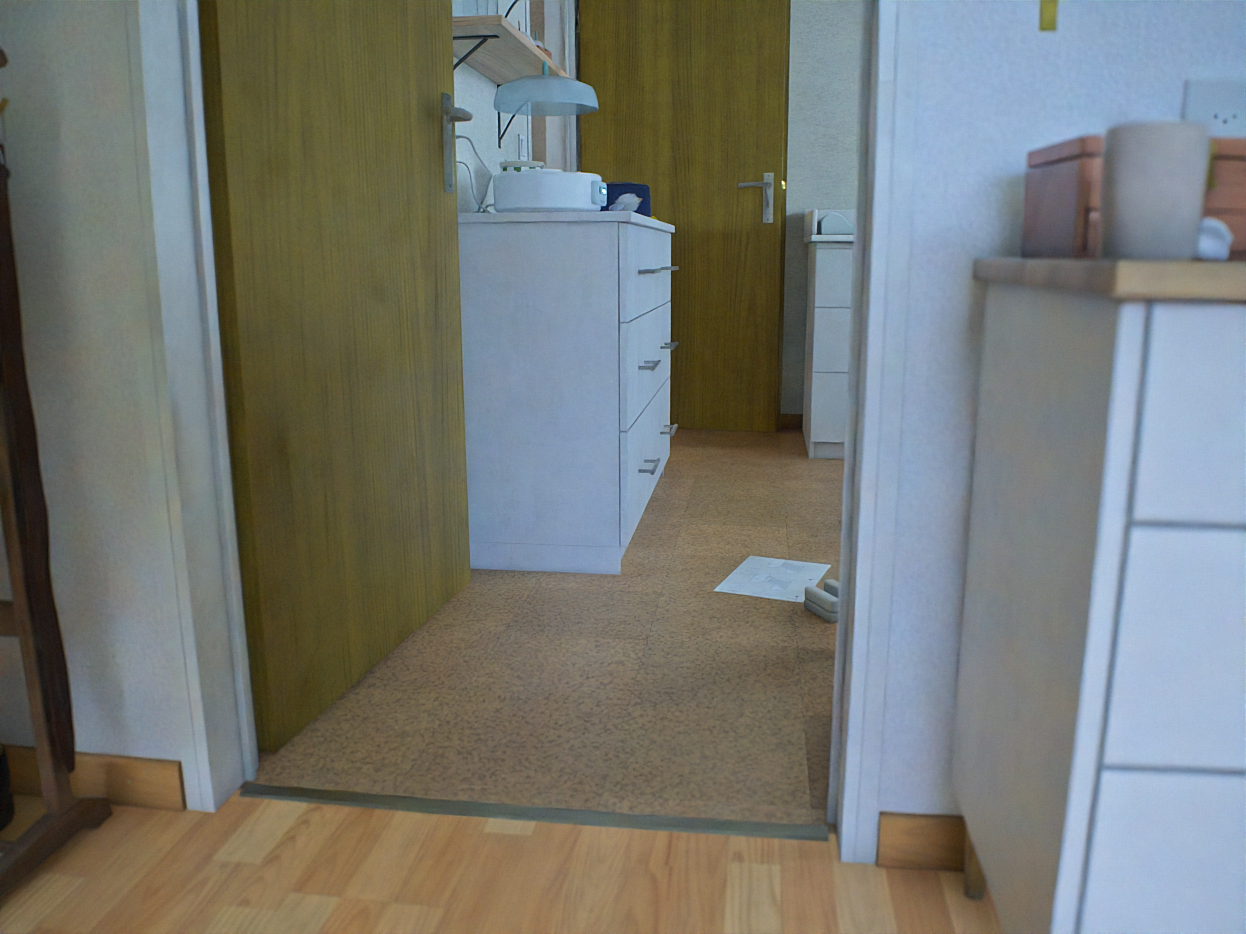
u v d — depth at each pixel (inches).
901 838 48.69
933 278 43.43
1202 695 27.90
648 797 55.95
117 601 52.32
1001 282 37.47
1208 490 26.70
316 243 62.49
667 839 51.83
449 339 84.83
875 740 48.04
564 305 90.62
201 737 53.12
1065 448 30.80
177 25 48.45
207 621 53.13
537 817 53.75
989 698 39.75
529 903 46.58
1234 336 25.79
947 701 47.39
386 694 69.22
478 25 87.19
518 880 48.35
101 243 48.21
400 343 75.33
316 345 63.11
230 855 50.12
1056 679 31.00
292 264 59.84
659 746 61.85
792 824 52.97
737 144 161.72
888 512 45.63
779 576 94.39
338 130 64.45
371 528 71.86
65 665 48.66
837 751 52.19
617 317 90.22
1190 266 24.84
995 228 42.65
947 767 48.09
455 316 85.92
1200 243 31.16
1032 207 38.24
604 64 163.84
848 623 49.80
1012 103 41.49
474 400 93.62
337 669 67.56
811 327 151.28
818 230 147.53
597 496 94.00
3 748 50.51
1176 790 28.59
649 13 160.52
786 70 158.60
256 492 57.14
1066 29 40.59
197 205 50.57
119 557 51.74
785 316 171.72
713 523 113.47
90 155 47.34
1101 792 28.91
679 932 44.51
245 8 53.55
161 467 50.05
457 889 47.61
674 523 113.53
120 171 47.06
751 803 55.25
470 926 44.90
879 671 47.28
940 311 43.69
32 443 46.02
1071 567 29.89
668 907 46.28
